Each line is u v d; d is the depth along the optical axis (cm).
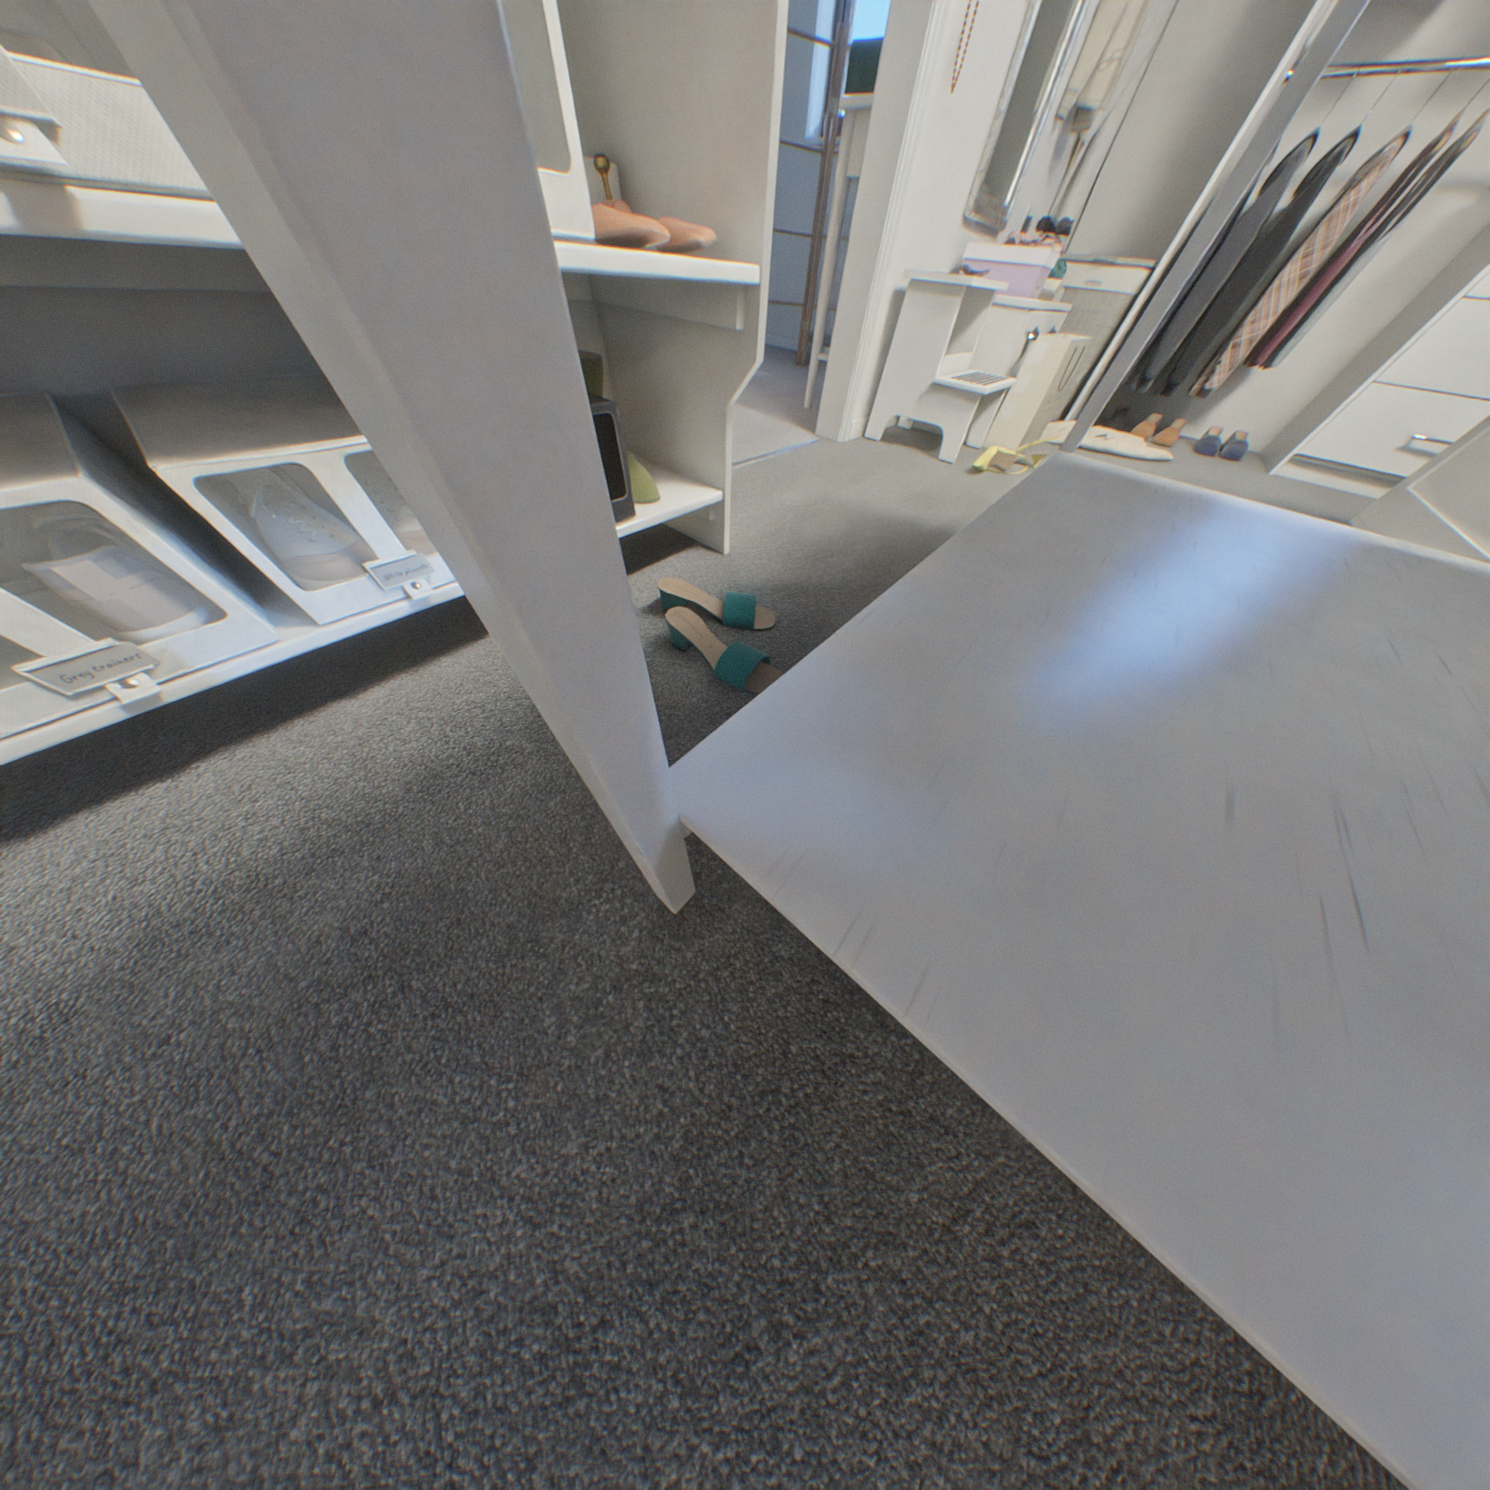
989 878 20.5
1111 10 123.0
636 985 34.6
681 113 45.6
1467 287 125.6
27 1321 22.1
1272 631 39.3
